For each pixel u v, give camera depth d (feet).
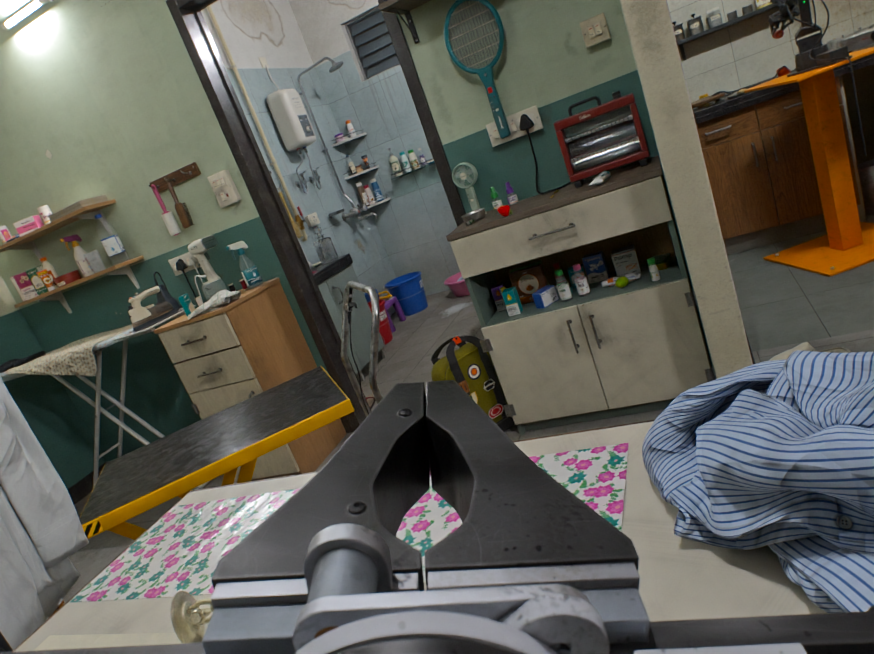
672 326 6.942
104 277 10.994
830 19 11.600
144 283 10.740
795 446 1.437
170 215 9.792
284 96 14.172
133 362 11.564
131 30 8.993
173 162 9.611
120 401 10.938
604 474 2.334
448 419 0.567
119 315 11.225
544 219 6.960
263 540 0.437
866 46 11.058
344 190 16.850
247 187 9.309
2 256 11.641
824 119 9.438
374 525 0.444
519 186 8.015
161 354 11.249
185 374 9.159
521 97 7.602
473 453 0.515
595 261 7.699
